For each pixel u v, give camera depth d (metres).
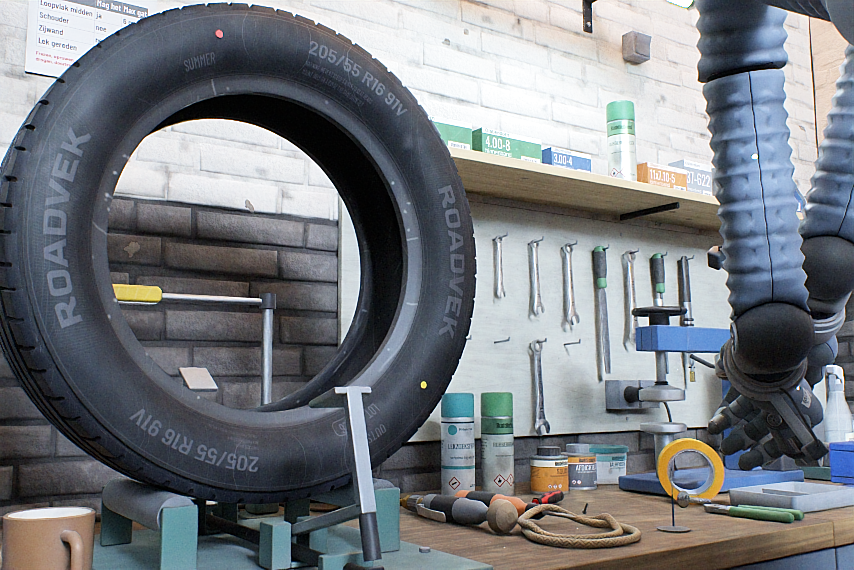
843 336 2.620
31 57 1.397
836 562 1.359
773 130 0.871
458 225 1.195
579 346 2.013
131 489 1.017
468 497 1.399
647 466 2.127
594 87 2.168
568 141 2.095
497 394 1.655
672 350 1.684
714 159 0.908
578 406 1.990
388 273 1.352
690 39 2.410
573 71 2.126
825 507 1.433
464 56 1.928
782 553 1.244
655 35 2.327
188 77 1.010
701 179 2.139
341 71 1.115
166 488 0.966
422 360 1.141
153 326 1.468
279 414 1.046
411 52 1.846
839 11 0.567
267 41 1.056
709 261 1.084
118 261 1.447
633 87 2.249
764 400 0.974
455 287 1.181
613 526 1.226
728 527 1.270
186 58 0.996
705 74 0.898
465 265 1.195
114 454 0.916
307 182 1.671
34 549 0.772
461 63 1.921
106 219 0.954
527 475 1.905
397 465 1.715
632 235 2.159
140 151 1.488
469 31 1.947
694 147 2.370
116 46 0.957
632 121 1.933
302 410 1.064
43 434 1.350
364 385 1.117
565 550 1.102
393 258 1.360
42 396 0.926
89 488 1.382
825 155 0.990
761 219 0.876
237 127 1.595
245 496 0.990
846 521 1.347
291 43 1.075
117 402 0.908
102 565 0.978
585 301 2.040
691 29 2.423
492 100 1.962
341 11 1.754
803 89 2.720
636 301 2.141
